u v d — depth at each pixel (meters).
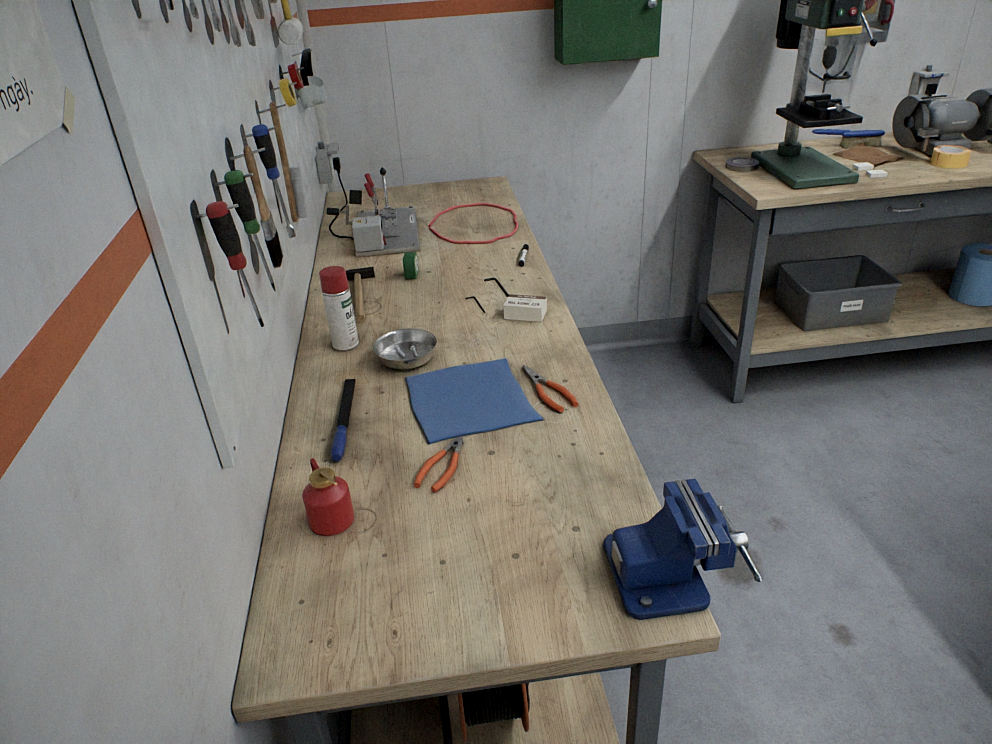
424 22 2.691
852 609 2.187
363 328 1.922
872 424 2.920
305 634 1.117
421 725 1.686
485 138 2.939
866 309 3.049
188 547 0.937
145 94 0.911
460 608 1.143
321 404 1.636
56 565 0.622
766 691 1.980
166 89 0.994
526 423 1.537
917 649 2.062
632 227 3.222
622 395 3.180
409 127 2.879
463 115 2.881
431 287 2.107
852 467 2.713
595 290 3.362
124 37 0.862
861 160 2.828
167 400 0.923
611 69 2.862
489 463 1.434
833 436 2.870
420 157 2.945
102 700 0.674
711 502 1.131
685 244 3.298
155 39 0.973
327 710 1.142
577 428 1.513
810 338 3.020
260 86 1.663
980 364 3.233
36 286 0.642
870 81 3.019
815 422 2.950
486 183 2.856
